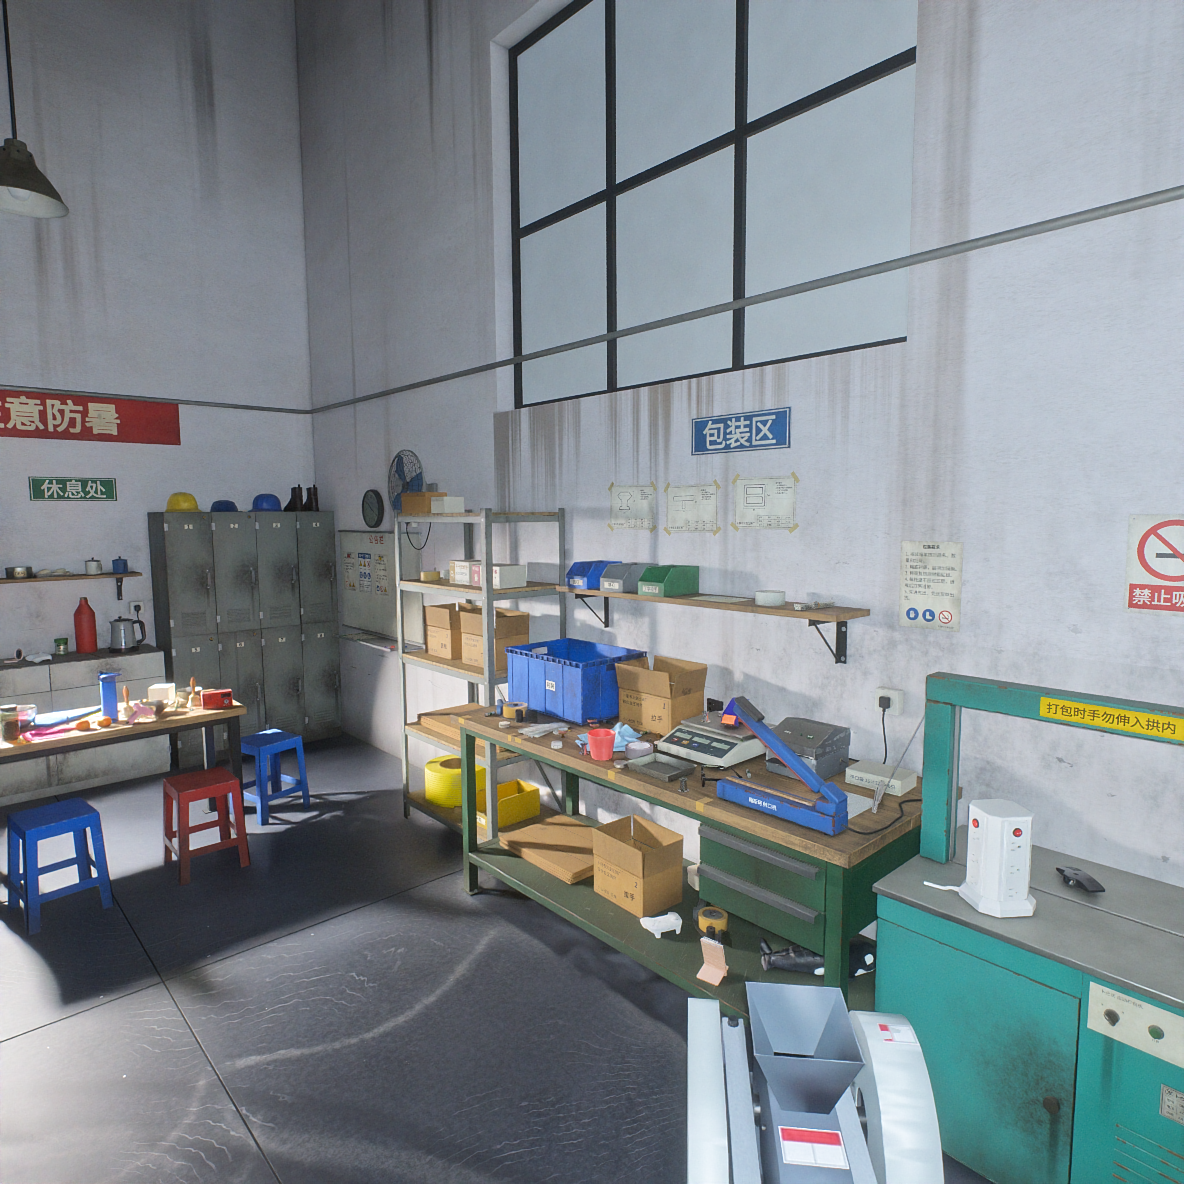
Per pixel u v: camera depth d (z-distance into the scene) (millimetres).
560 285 4116
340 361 5811
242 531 5521
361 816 4504
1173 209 2050
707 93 3318
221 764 5461
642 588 3284
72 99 5050
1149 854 2197
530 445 4171
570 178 3997
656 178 3565
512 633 3929
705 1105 1243
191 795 3704
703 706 3282
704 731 2946
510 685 3695
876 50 2759
